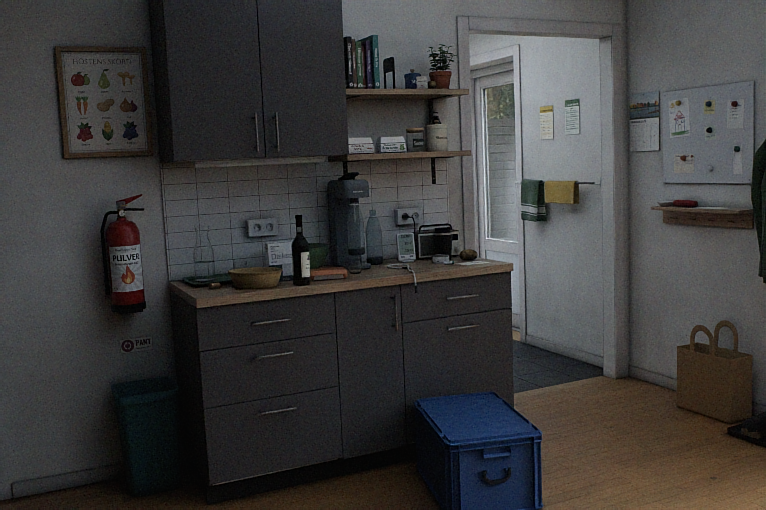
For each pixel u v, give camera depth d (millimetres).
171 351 3695
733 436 3808
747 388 4013
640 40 4597
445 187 4243
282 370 3324
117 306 3434
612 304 4855
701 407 4138
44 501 3398
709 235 4269
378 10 3994
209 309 3167
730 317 4188
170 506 3303
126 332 3598
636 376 4871
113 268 3419
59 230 3436
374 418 3533
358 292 3444
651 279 4697
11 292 3374
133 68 3500
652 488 3265
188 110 3286
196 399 3307
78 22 3393
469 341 3715
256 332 3260
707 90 4174
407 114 4116
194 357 3261
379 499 3289
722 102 4093
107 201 3512
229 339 3213
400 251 3967
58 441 3510
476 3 4235
